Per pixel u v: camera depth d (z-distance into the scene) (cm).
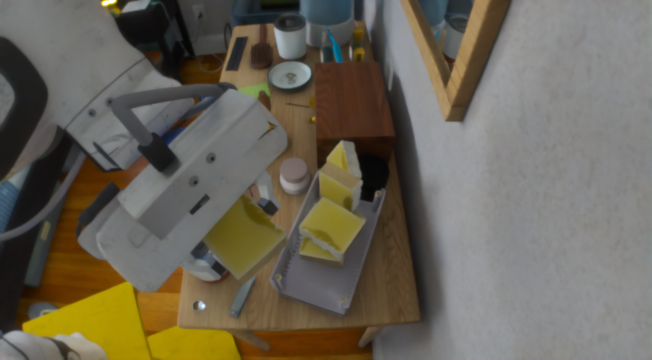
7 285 98.9
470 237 40.3
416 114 62.1
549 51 22.7
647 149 14.5
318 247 51.9
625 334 15.5
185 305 55.9
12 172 18.5
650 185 14.4
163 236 16.4
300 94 83.9
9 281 100.3
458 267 44.2
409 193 70.2
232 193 30.0
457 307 44.2
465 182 41.6
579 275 20.5
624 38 15.0
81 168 163.3
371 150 66.6
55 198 27.4
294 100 82.8
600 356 17.3
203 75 201.4
